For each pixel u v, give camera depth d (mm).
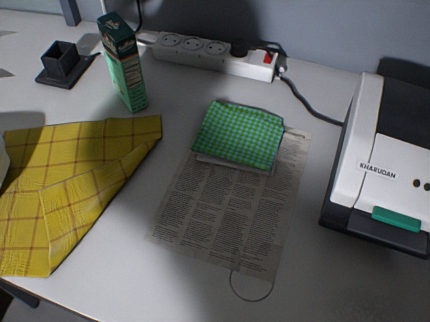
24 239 579
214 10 795
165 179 647
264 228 592
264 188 635
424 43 688
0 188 635
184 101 754
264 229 591
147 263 560
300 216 605
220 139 680
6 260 557
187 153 678
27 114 741
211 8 793
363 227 504
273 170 651
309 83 784
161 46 796
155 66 817
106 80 794
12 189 635
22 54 859
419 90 541
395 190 483
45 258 561
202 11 807
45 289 533
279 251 570
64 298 526
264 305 523
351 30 726
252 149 667
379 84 549
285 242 579
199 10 807
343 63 797
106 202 606
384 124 510
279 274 549
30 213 607
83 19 927
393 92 540
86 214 599
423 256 540
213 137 682
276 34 795
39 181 644
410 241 489
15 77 810
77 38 887
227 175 651
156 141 685
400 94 538
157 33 889
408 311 509
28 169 660
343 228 566
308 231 589
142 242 580
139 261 562
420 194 475
